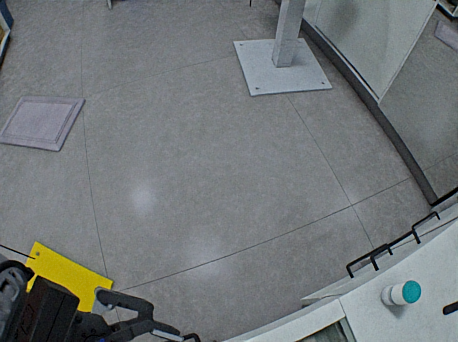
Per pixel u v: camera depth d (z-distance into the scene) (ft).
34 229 3.860
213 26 6.305
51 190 4.194
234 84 5.354
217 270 3.747
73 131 4.759
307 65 5.669
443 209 3.852
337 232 4.036
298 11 4.362
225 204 4.203
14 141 4.575
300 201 4.258
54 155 4.510
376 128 4.999
